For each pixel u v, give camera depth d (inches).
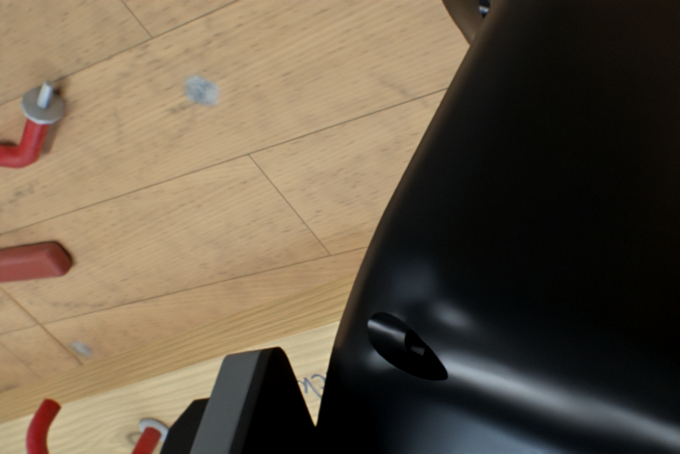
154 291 14.95
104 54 12.02
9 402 17.99
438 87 10.75
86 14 11.68
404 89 10.92
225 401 5.33
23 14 12.01
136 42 11.72
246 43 11.20
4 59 12.63
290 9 10.69
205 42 11.38
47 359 17.27
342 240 12.87
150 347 15.75
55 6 11.76
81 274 15.25
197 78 11.79
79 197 14.01
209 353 14.32
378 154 11.68
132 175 13.34
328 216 12.65
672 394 4.22
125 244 14.40
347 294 12.96
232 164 12.58
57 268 14.80
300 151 12.05
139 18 11.46
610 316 4.37
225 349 14.09
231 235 13.51
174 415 15.51
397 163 11.67
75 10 11.70
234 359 5.60
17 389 18.18
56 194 14.13
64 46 12.14
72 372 17.09
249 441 5.09
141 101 12.35
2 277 15.37
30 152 13.16
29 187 14.22
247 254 13.68
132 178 13.38
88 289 15.46
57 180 13.91
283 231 13.12
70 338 16.58
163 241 14.08
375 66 10.84
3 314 16.73
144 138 12.78
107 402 15.89
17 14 12.04
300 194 12.55
